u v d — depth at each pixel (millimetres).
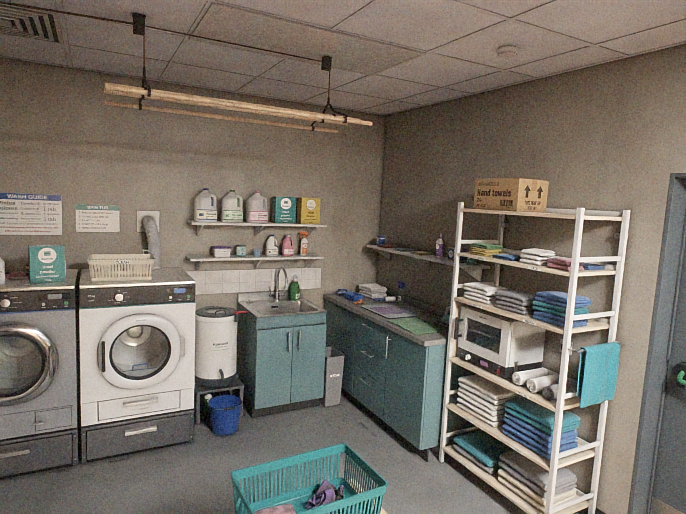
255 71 3315
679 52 2374
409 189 4404
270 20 2292
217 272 4133
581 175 2856
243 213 4186
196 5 2188
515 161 3300
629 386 2614
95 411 3122
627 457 2628
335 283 4714
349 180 4645
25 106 3349
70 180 3534
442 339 3309
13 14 2395
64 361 2998
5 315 2820
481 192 3079
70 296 2962
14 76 3298
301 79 3477
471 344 3164
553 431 2545
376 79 3370
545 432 2677
